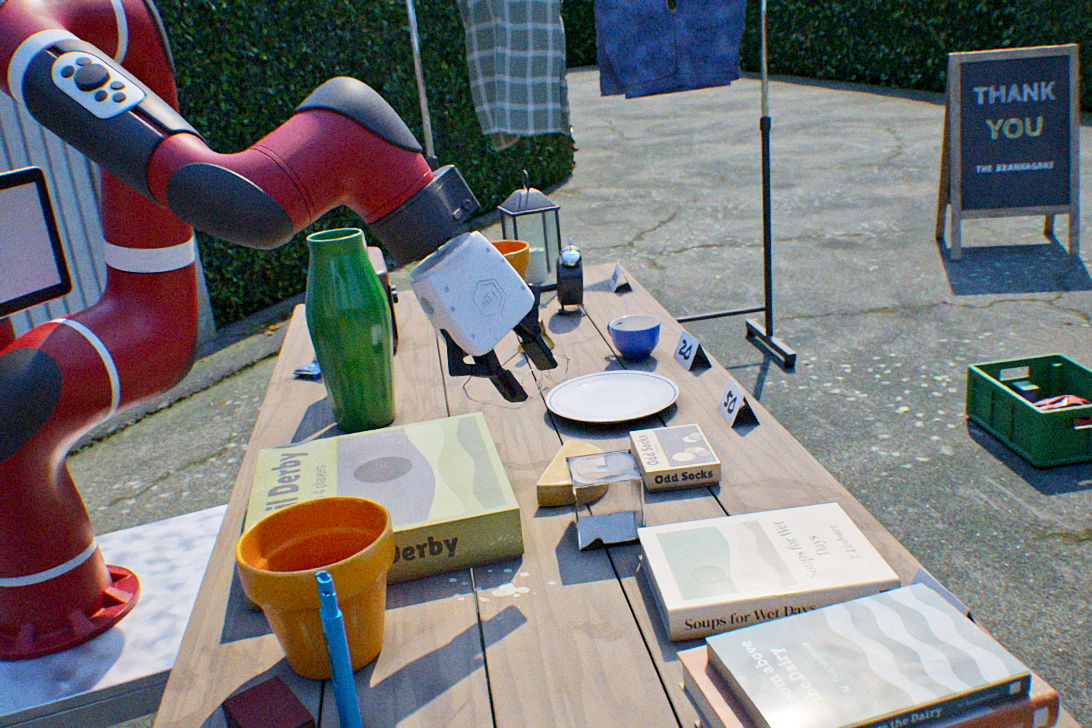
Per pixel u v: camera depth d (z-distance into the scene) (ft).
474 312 3.247
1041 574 7.392
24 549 3.933
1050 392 10.033
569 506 3.898
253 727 2.577
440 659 3.053
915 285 14.542
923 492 8.730
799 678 2.371
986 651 2.398
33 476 3.820
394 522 3.483
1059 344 11.761
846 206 20.111
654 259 17.591
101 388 3.848
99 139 3.001
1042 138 15.074
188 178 2.870
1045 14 29.936
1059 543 7.760
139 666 3.845
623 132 35.703
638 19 10.961
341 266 4.567
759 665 2.429
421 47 20.288
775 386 11.370
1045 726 2.337
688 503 3.833
